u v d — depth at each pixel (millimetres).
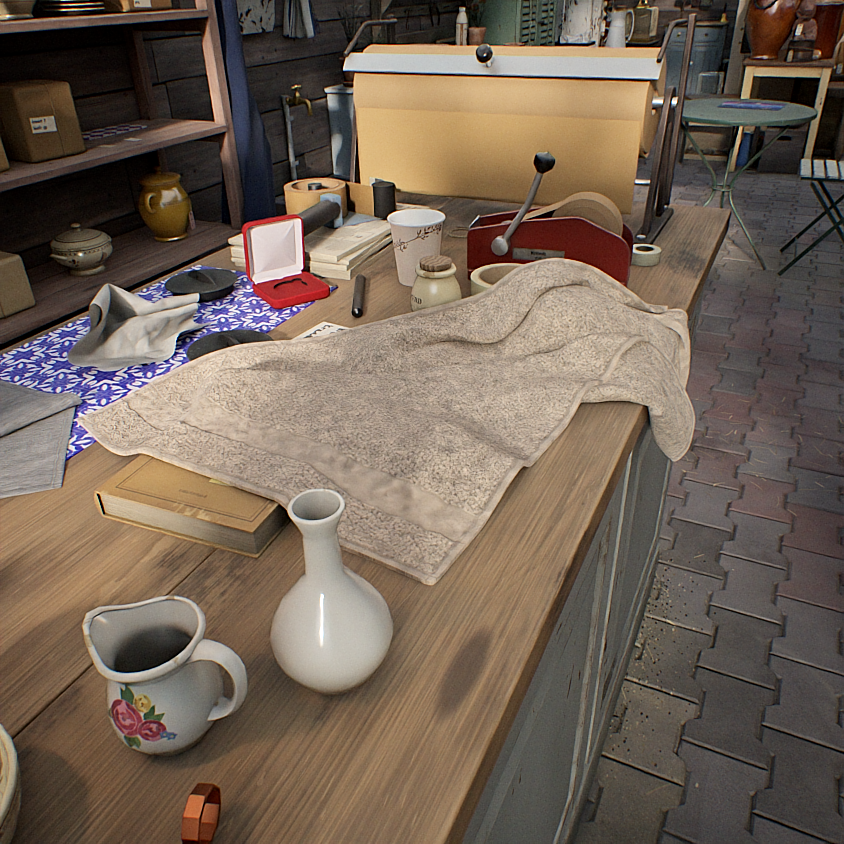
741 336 3027
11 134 2109
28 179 1994
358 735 426
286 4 3329
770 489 2133
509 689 451
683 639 1664
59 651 485
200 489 591
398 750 417
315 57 3667
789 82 5960
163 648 435
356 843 373
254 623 502
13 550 573
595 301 805
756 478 2181
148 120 2758
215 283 1016
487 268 958
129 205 2821
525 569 541
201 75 3116
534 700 665
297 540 575
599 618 946
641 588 1511
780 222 4368
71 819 387
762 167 5431
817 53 5009
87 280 2383
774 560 1877
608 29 7054
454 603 513
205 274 1016
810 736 1445
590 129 1136
